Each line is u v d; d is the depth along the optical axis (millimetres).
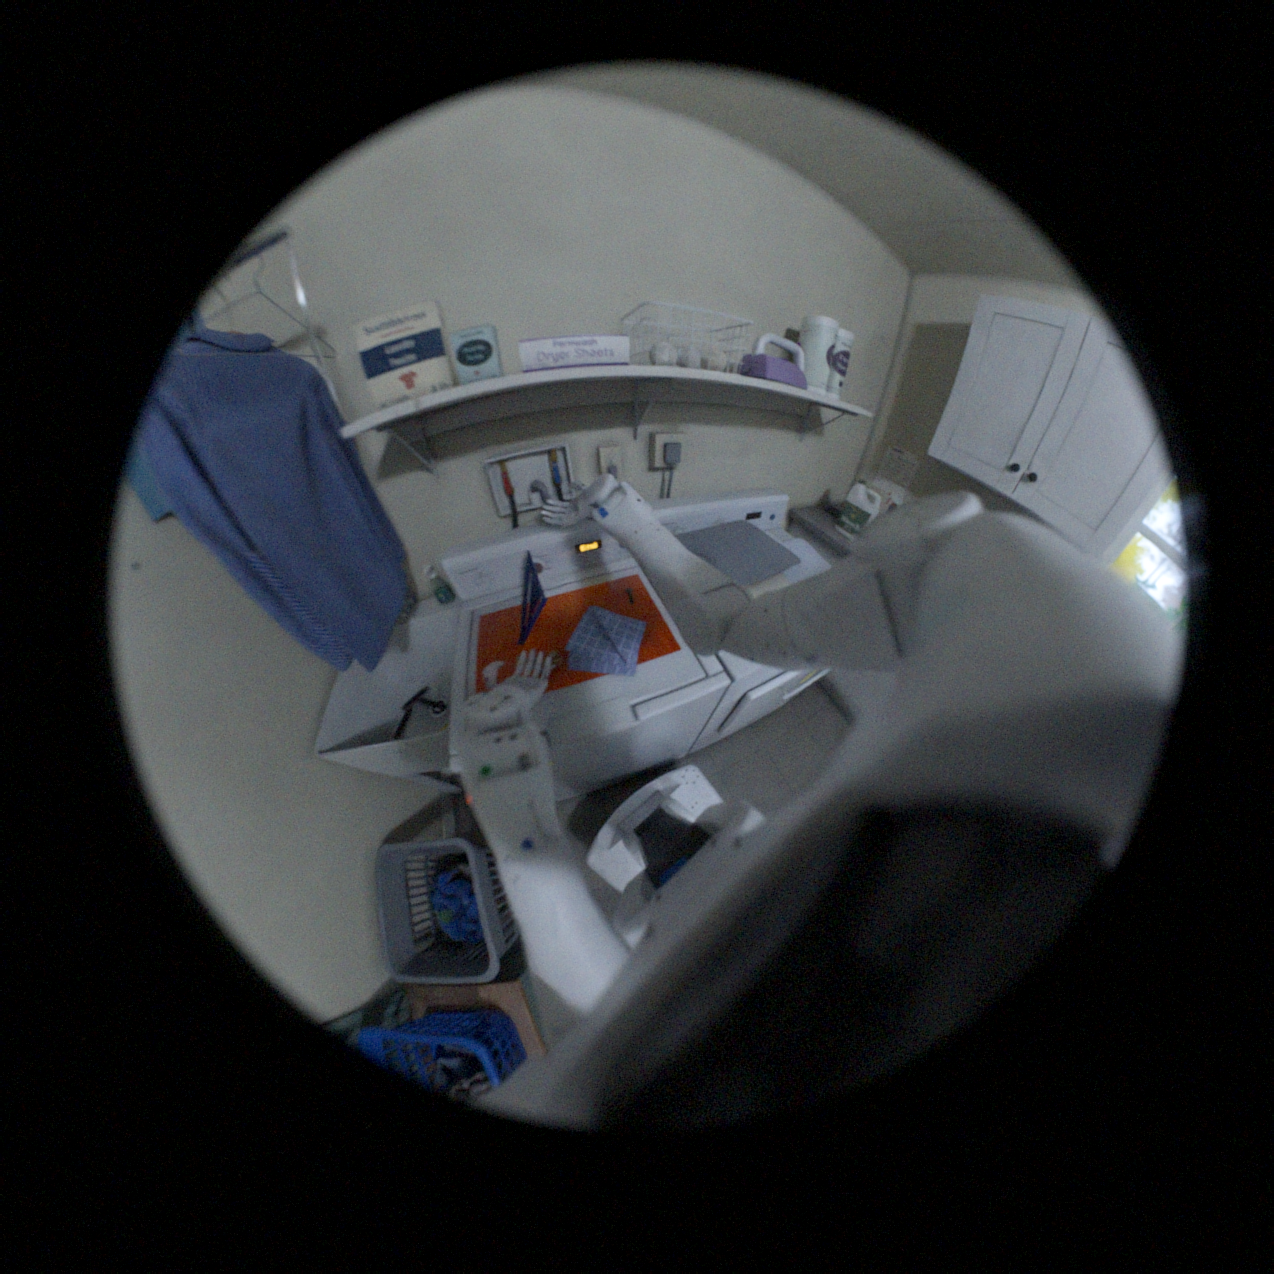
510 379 361
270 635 359
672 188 256
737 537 771
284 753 302
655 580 403
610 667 594
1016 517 57
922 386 742
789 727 1321
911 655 67
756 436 947
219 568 211
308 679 467
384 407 345
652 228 342
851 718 1285
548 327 480
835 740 1230
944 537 91
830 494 1373
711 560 687
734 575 636
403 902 374
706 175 227
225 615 223
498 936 376
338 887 241
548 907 139
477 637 675
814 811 70
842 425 1035
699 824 302
